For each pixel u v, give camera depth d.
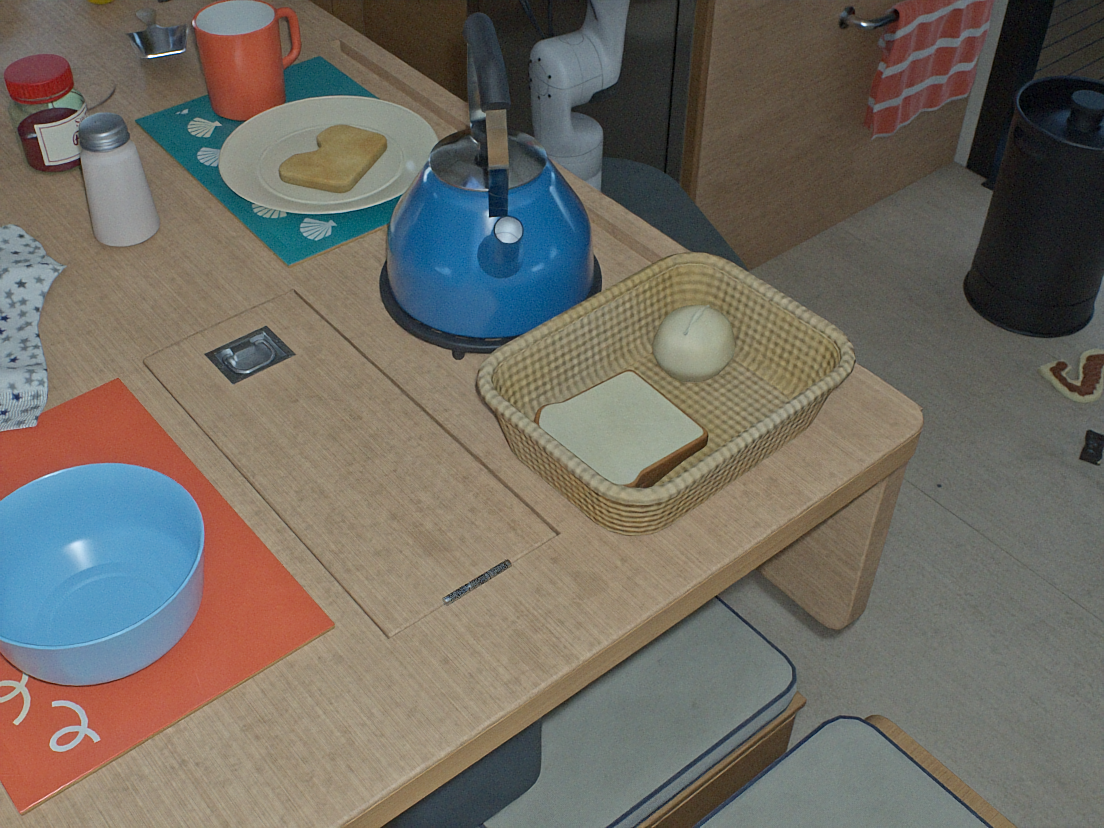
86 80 1.305
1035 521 1.898
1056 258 2.103
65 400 0.953
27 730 0.739
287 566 0.839
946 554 1.850
